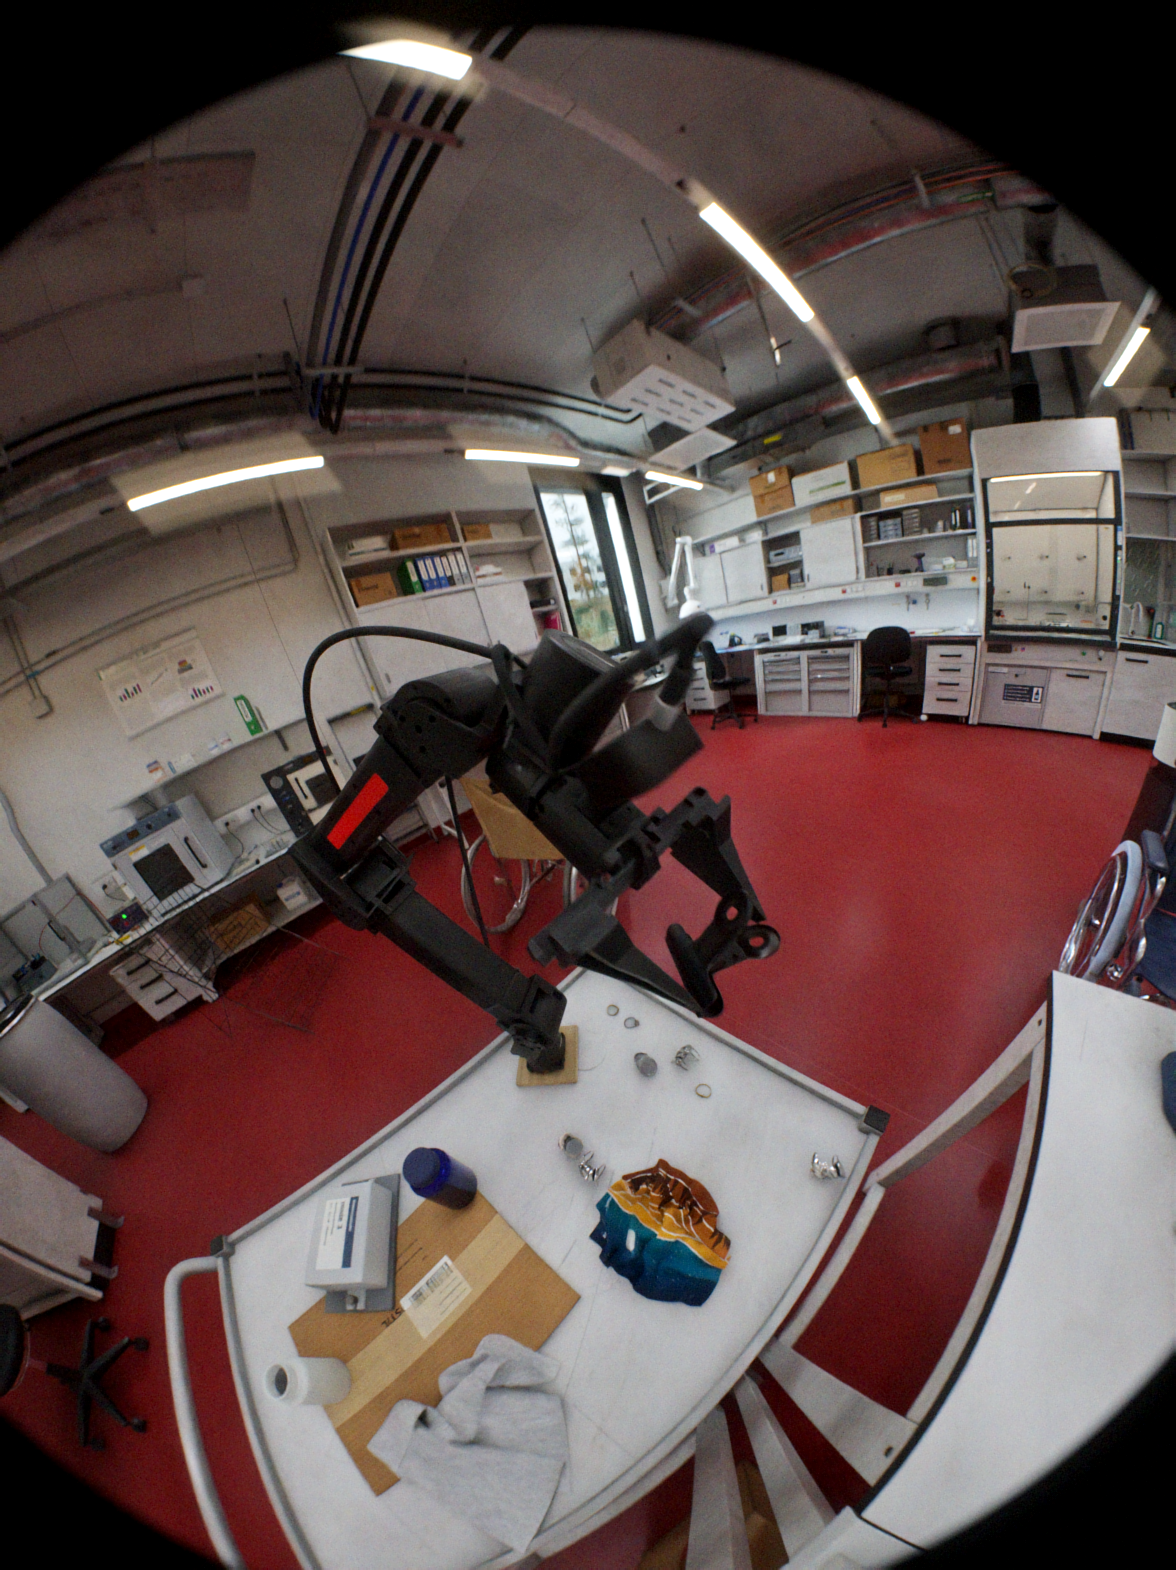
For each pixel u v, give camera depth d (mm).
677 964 227
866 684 3682
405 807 312
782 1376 254
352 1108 1268
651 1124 372
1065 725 1869
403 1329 211
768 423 2531
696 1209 275
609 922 174
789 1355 296
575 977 600
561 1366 178
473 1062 496
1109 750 1503
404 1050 1497
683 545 4040
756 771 3002
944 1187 538
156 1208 832
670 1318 199
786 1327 404
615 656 4163
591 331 1588
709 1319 190
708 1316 192
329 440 2012
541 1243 284
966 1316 100
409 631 210
